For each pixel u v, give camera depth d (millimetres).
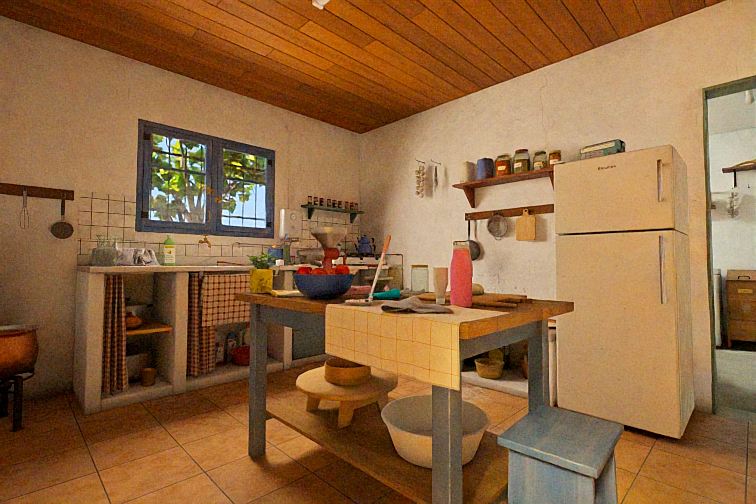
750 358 3550
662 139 2449
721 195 4376
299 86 3359
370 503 1399
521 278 3098
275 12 2364
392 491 1473
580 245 2167
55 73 2587
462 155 3544
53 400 2437
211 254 3290
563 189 2243
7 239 2398
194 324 2624
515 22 2456
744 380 2881
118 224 2813
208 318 2617
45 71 2550
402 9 2332
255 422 1722
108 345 2270
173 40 2662
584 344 2137
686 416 1994
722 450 1801
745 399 2478
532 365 1421
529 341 1432
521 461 1030
